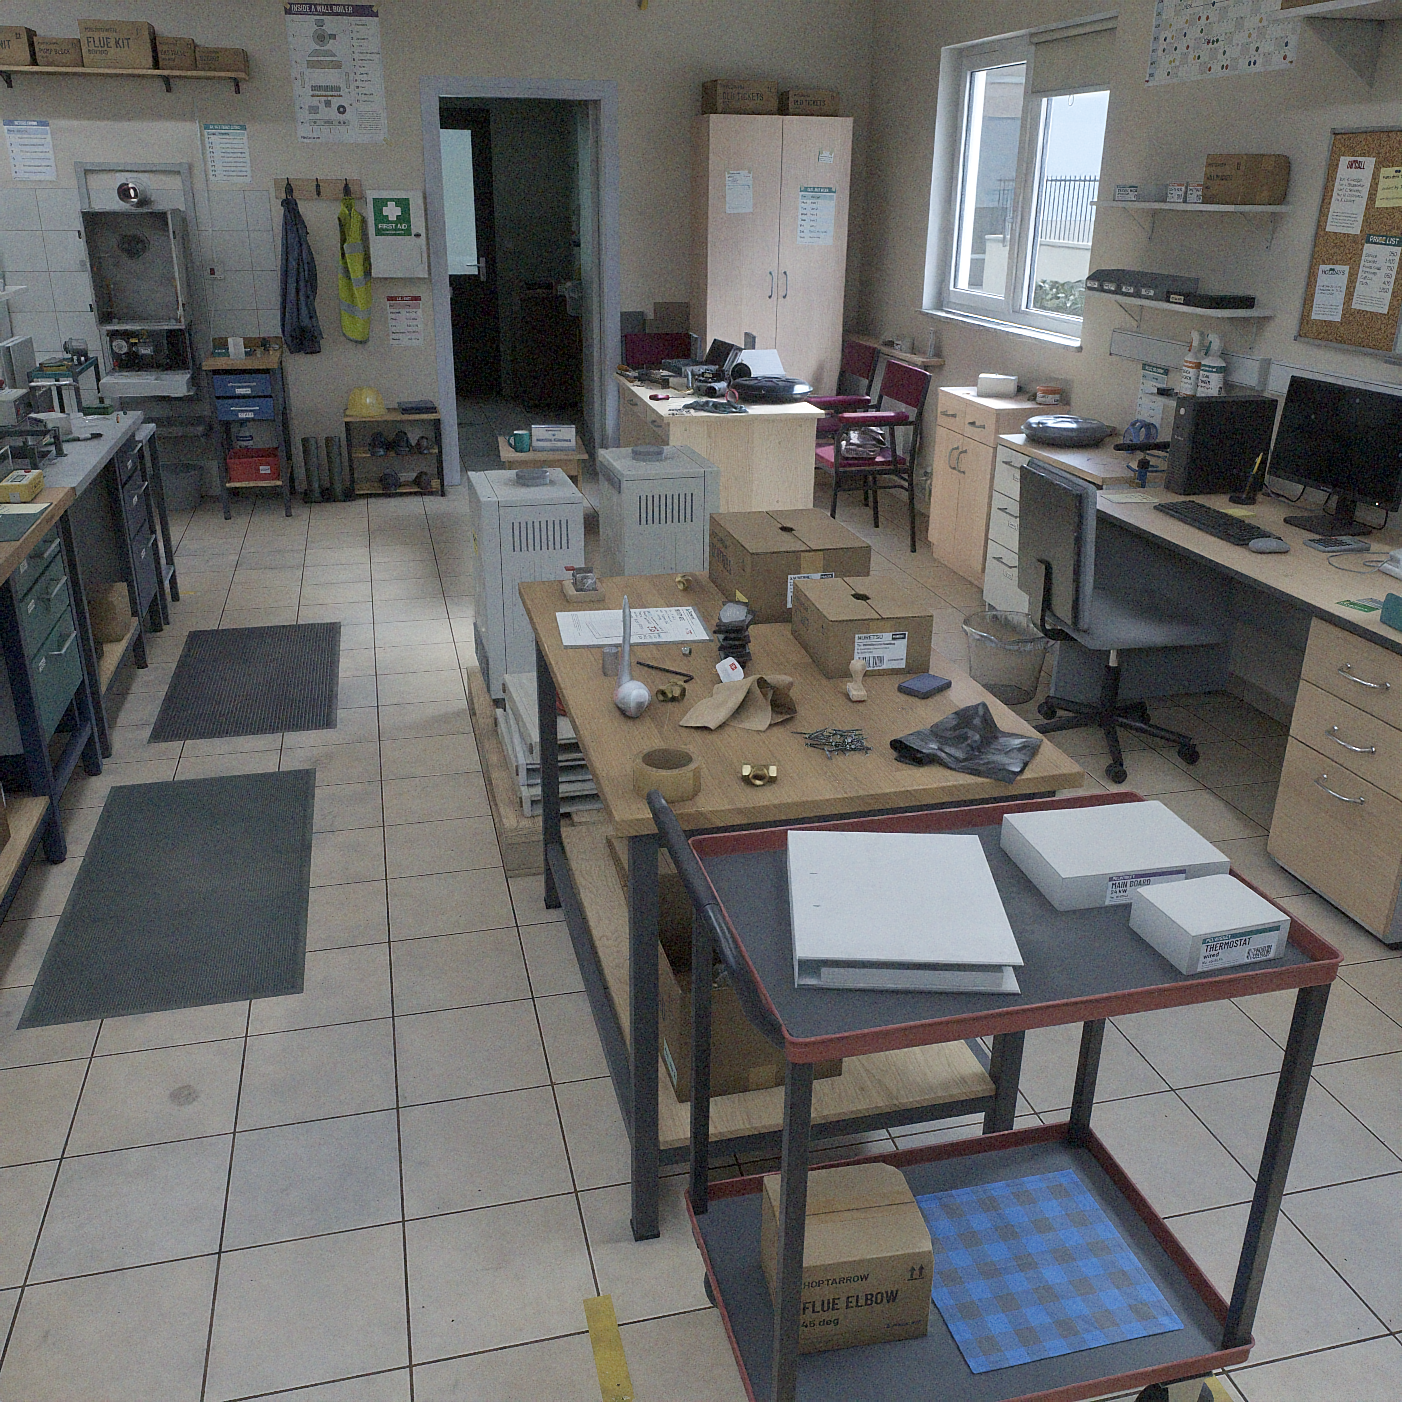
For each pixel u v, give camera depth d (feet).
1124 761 13.197
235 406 21.398
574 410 32.867
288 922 10.145
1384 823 9.723
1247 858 11.317
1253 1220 5.490
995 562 17.055
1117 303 16.043
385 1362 6.405
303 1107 8.151
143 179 21.583
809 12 23.198
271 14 21.192
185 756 13.050
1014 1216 6.507
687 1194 6.498
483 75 22.282
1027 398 18.489
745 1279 6.123
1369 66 12.147
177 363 22.109
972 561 18.809
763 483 18.479
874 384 23.882
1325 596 10.260
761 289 23.418
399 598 18.024
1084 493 11.772
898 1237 5.689
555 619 8.782
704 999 6.017
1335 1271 7.016
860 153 24.319
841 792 6.341
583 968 8.580
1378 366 12.440
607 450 13.466
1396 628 9.487
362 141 22.187
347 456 24.041
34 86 20.757
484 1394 6.243
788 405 18.732
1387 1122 8.136
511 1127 8.001
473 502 12.913
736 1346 5.651
